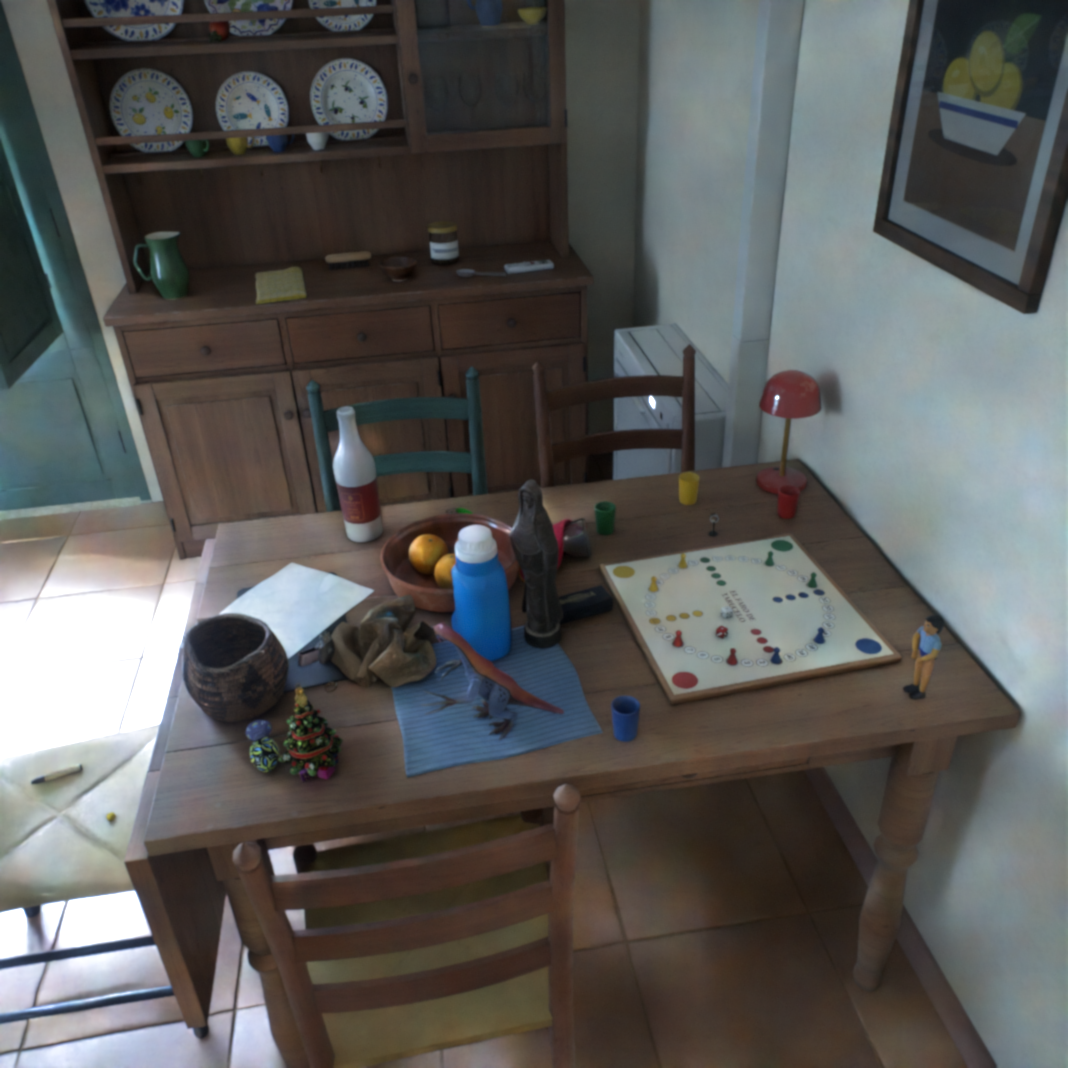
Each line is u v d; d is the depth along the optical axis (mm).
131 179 3099
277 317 2964
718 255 2608
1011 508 1455
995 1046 1696
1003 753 1554
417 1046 1399
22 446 3554
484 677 1416
